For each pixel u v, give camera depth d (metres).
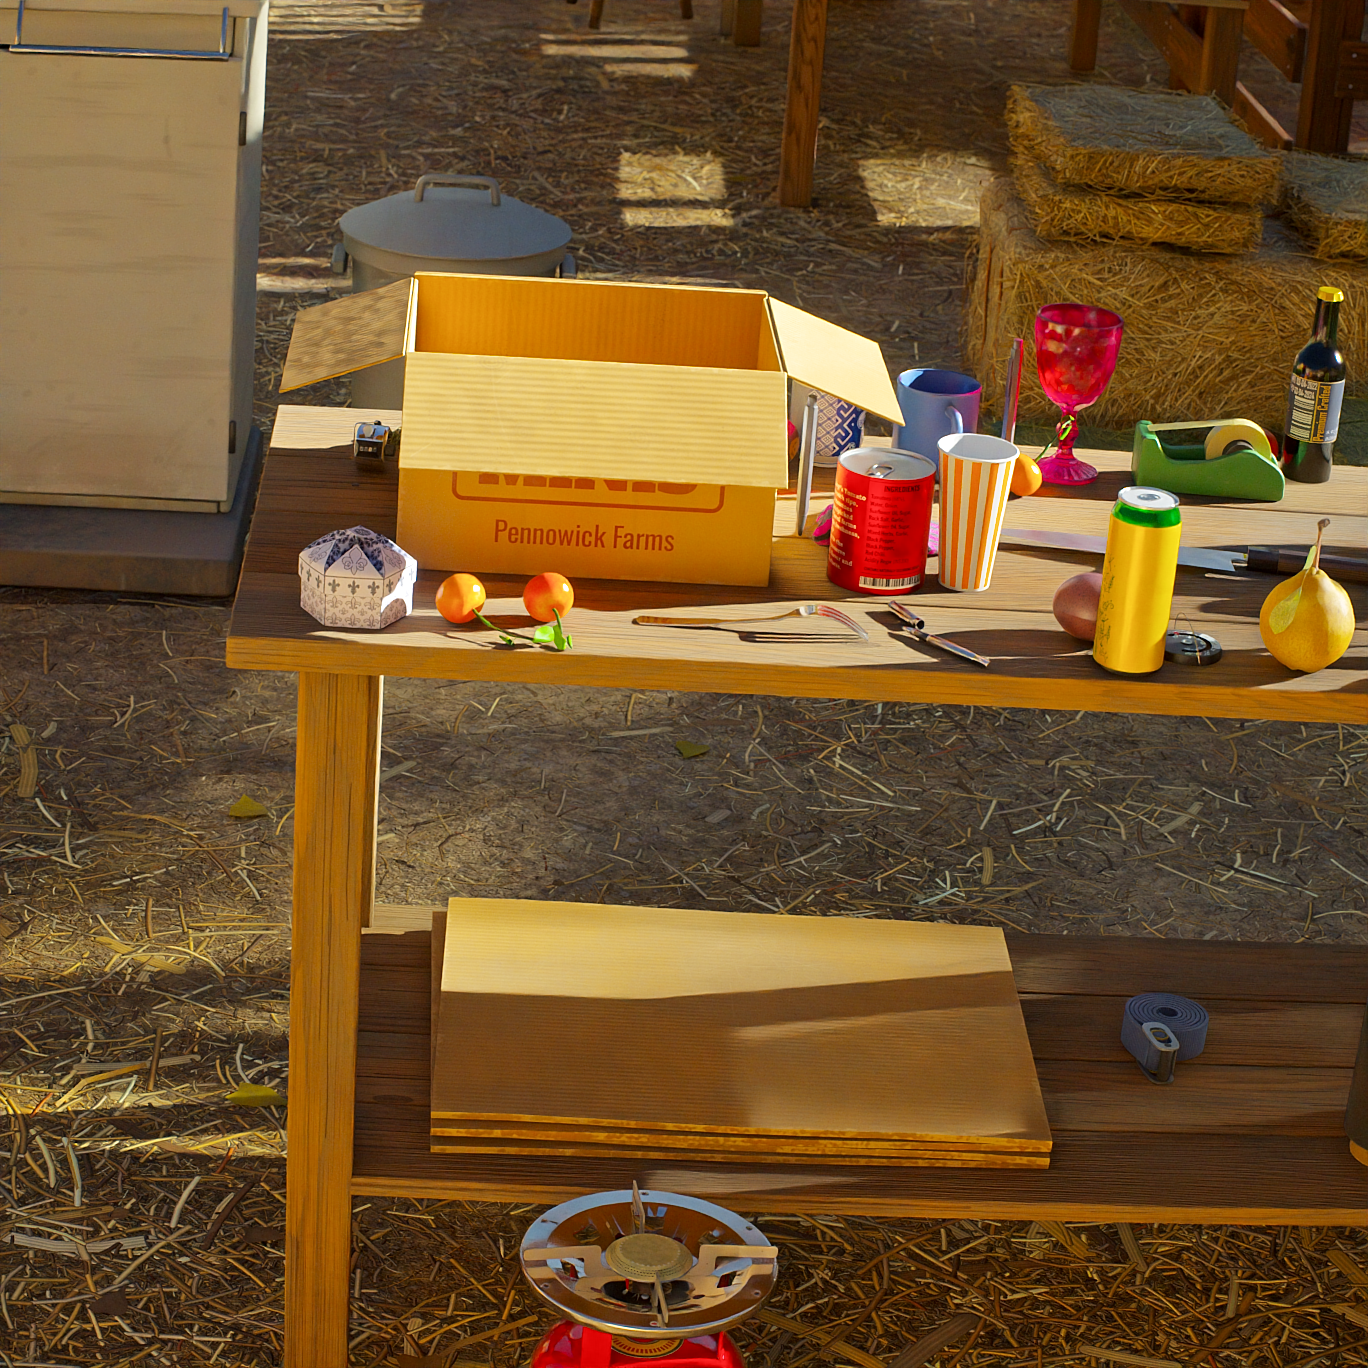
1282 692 2.815
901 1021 3.273
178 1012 3.743
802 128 7.200
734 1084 3.133
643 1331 2.767
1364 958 3.549
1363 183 5.466
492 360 2.847
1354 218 5.252
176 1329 3.157
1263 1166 3.125
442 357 2.845
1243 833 4.401
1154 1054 3.276
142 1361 3.102
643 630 2.832
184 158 4.802
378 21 8.823
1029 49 9.106
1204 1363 3.227
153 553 4.877
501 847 4.204
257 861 4.115
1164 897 4.205
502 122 7.822
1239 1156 3.140
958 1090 3.152
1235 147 5.265
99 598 4.873
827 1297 3.300
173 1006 3.755
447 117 7.833
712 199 7.281
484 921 3.409
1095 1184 3.077
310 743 2.826
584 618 2.848
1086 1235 3.440
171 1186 3.399
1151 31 8.790
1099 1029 3.362
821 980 3.341
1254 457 3.249
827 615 2.835
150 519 4.999
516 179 7.325
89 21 4.733
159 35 4.747
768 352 3.011
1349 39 7.088
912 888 4.180
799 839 4.290
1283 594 2.825
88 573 4.876
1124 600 2.783
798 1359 3.194
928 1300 3.306
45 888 4.001
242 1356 3.125
